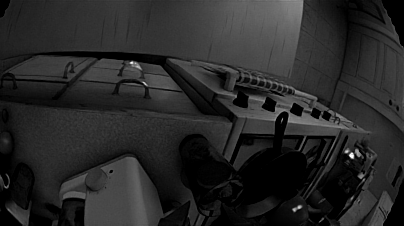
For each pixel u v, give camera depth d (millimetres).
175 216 180
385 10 609
